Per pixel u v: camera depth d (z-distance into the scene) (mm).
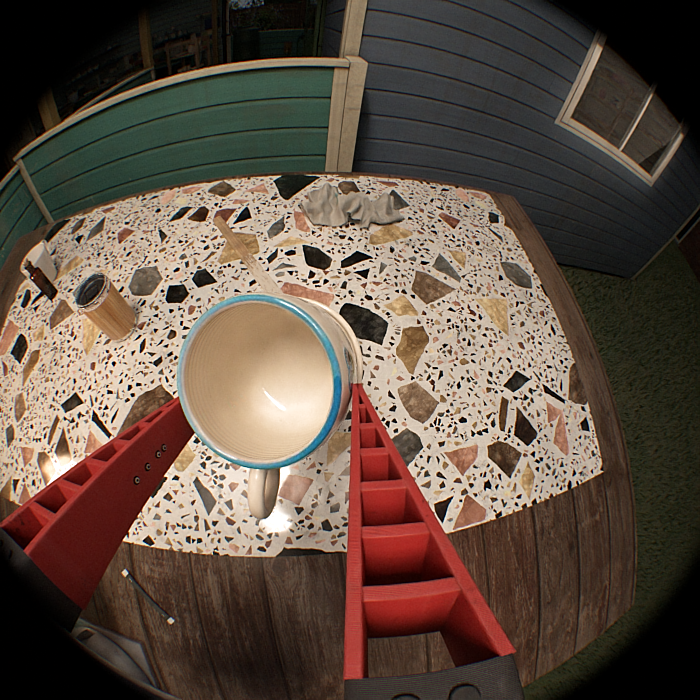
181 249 545
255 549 334
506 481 416
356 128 844
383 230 630
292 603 304
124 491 77
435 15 512
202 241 560
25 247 512
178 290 499
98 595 229
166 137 701
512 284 614
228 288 513
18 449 292
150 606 253
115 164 705
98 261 511
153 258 528
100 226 564
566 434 464
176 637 237
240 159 886
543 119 896
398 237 626
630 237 1618
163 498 341
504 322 559
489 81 768
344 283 547
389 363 485
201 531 331
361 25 563
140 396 402
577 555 356
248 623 278
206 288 508
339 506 378
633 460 1279
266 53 2891
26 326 406
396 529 56
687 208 1139
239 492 367
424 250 618
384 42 640
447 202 726
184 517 335
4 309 409
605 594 306
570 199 1354
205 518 341
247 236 577
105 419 372
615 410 505
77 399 374
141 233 559
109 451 84
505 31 521
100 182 739
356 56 688
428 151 1128
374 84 815
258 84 629
